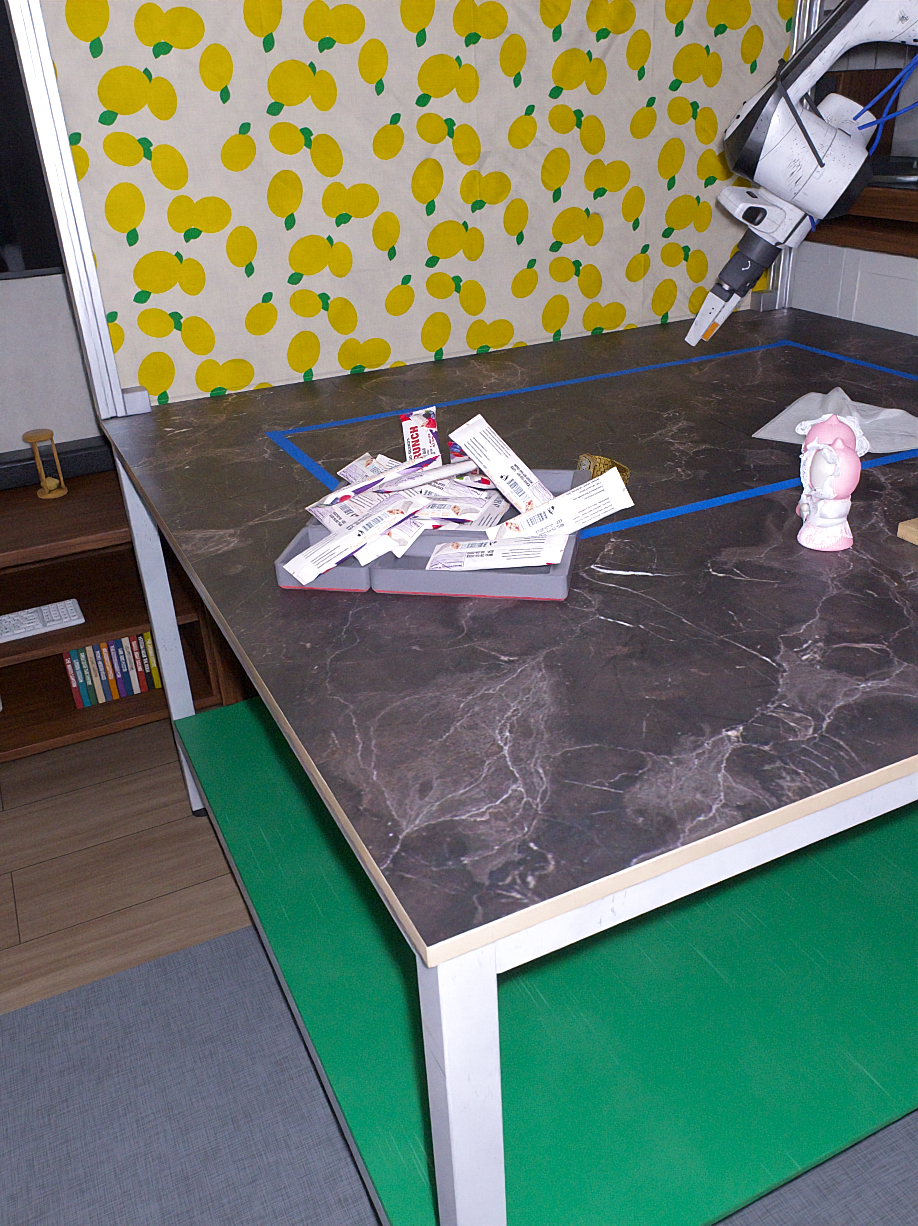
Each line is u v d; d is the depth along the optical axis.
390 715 0.835
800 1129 1.111
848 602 0.974
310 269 1.704
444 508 1.085
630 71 1.810
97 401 1.604
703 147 1.936
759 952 1.332
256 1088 1.446
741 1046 1.207
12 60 1.812
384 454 1.415
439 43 1.648
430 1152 1.105
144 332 1.629
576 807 0.720
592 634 0.940
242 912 1.762
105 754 2.199
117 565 2.233
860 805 0.771
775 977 1.295
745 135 1.239
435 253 1.788
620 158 1.870
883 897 1.410
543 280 1.902
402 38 1.620
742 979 1.294
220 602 1.031
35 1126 1.410
